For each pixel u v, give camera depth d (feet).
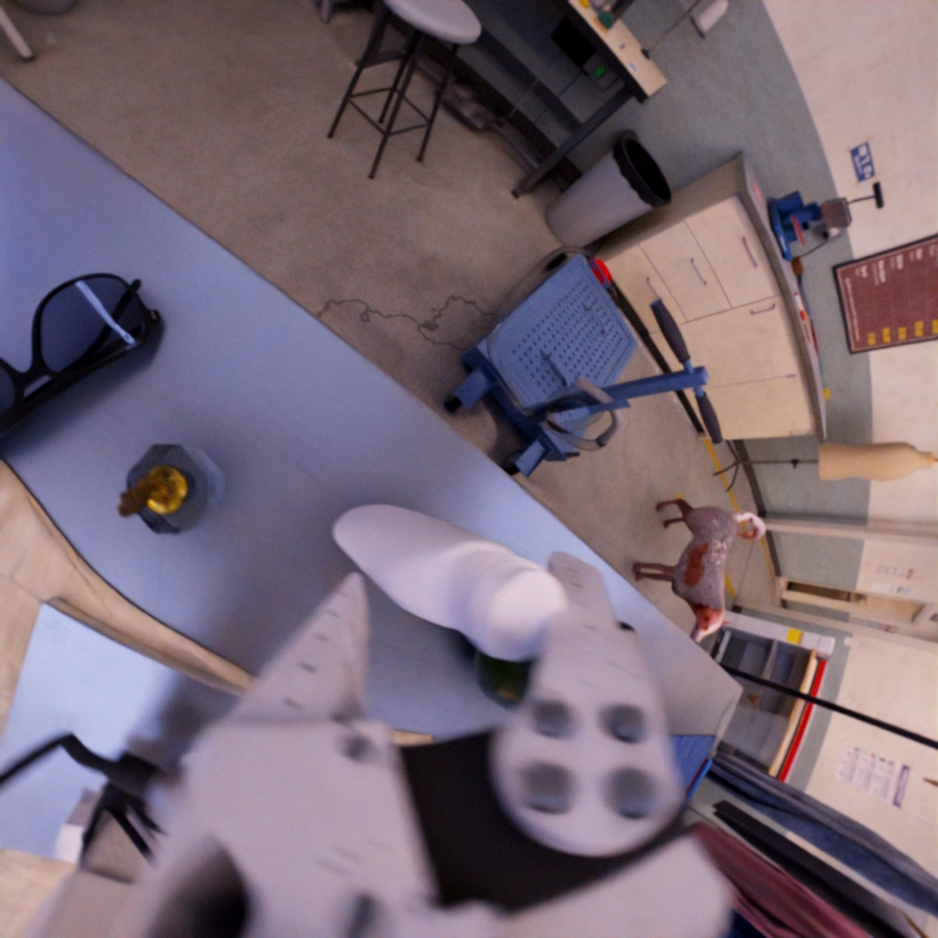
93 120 1.719
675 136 3.279
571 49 2.385
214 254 0.464
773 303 3.321
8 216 0.264
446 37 1.672
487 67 3.570
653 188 3.678
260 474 0.526
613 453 5.248
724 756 2.470
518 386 3.597
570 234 4.557
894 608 8.863
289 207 2.935
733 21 1.705
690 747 1.470
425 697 0.665
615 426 2.523
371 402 0.615
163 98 2.030
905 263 2.391
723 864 1.518
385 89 2.692
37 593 0.322
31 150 0.261
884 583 7.257
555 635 0.170
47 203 0.295
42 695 0.289
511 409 3.628
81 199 0.325
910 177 1.744
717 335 4.415
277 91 2.647
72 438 0.365
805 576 10.567
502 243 4.250
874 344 3.507
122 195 0.362
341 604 0.266
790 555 10.275
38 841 0.237
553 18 2.545
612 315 4.450
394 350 3.574
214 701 0.438
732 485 7.580
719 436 1.981
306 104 2.848
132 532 0.419
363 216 3.339
